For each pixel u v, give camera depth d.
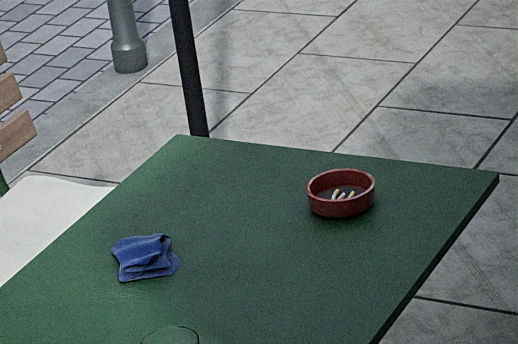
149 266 2.264
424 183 2.400
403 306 2.116
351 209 2.326
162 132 4.401
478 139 4.077
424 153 4.049
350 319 2.083
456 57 4.577
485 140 4.066
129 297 2.219
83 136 4.455
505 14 4.822
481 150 4.019
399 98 4.376
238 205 2.424
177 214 2.426
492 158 3.968
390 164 2.475
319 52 4.762
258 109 4.449
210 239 2.338
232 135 4.318
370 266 2.200
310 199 2.352
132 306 2.196
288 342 2.055
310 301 2.139
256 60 4.775
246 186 2.478
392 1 5.058
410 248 2.229
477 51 4.595
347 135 4.215
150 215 2.437
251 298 2.168
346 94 4.454
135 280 2.260
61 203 2.874
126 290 2.238
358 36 4.832
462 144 4.064
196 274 2.250
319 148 4.166
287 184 2.464
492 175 2.392
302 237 2.303
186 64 3.651
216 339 2.087
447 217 2.294
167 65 4.842
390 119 4.261
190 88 3.679
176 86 4.682
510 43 4.614
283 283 2.192
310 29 4.940
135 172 2.583
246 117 4.412
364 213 2.342
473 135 4.102
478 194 2.344
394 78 4.506
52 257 2.360
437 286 3.456
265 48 4.852
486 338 3.244
